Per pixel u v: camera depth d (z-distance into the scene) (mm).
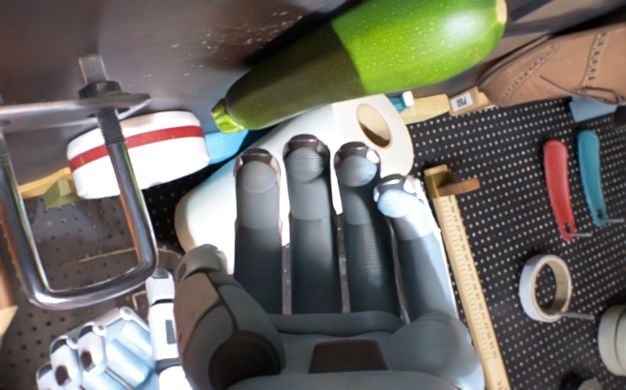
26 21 243
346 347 161
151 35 298
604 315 1022
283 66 365
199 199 611
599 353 1018
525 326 944
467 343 174
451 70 302
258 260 231
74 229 642
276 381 149
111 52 305
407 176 210
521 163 1005
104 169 438
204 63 369
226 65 387
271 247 235
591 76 596
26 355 599
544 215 1010
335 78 335
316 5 326
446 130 934
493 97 695
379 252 229
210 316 173
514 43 575
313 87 351
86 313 633
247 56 381
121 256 661
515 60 636
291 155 207
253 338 164
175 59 345
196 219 609
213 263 220
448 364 157
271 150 546
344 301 790
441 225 875
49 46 275
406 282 220
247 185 209
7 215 258
